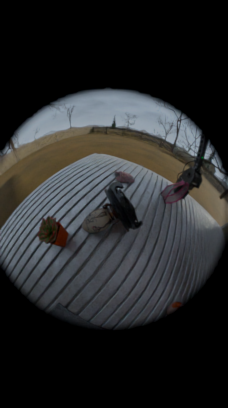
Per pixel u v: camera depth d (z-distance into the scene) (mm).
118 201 153
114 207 155
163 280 149
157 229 250
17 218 220
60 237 172
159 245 218
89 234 236
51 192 316
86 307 103
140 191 347
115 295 133
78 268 172
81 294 127
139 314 89
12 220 208
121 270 178
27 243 178
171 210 309
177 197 360
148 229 250
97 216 194
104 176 389
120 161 514
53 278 140
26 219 232
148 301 116
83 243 225
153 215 281
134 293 135
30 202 281
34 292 89
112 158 546
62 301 101
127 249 224
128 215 150
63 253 189
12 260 120
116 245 229
